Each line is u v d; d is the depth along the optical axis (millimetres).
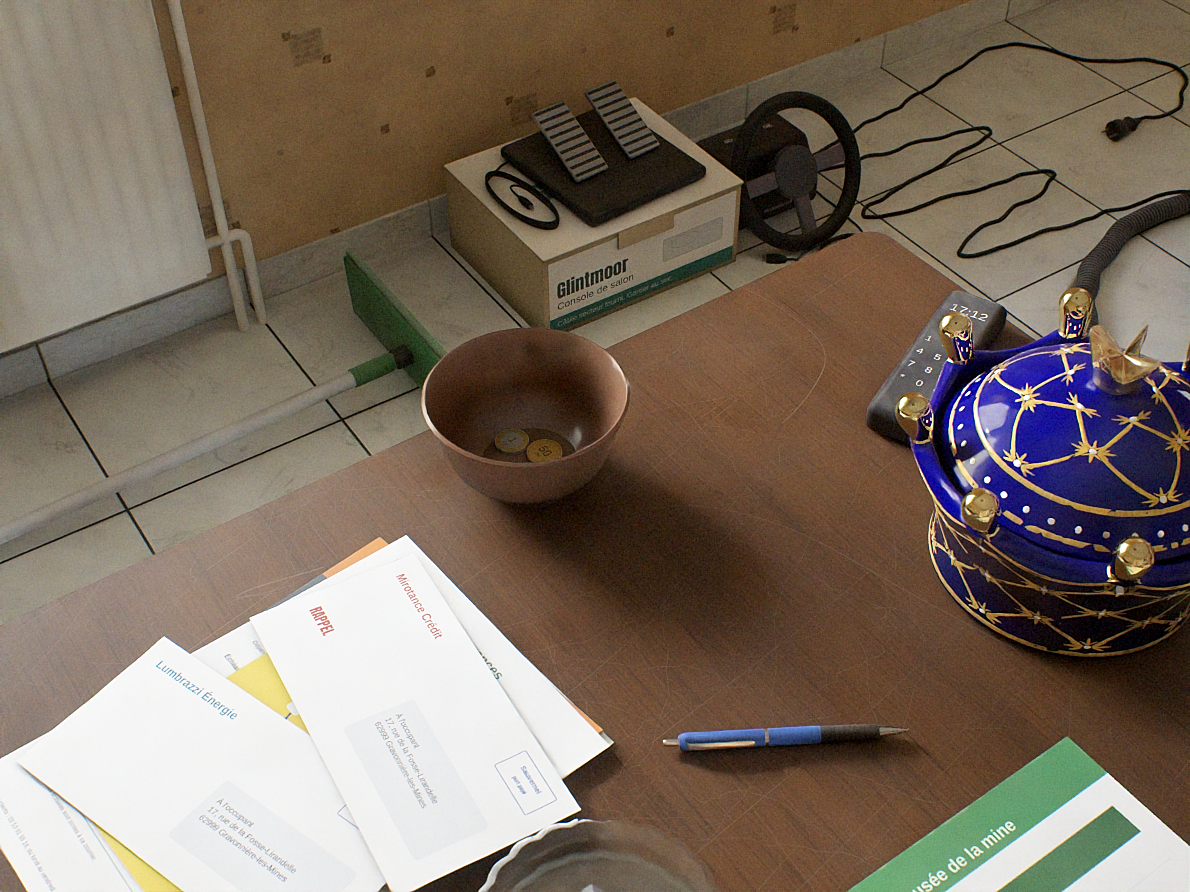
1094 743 880
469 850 818
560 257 2217
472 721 880
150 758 865
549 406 1056
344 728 875
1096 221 2521
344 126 2281
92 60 1906
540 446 1039
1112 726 888
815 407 1086
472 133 2426
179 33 1977
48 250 2022
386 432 2163
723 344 1137
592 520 1008
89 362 2263
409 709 886
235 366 2267
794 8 2666
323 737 871
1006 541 856
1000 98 2797
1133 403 870
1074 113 2759
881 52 2850
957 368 960
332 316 2350
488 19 2314
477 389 1042
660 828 840
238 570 978
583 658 925
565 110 2324
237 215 2267
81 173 1982
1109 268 2429
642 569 977
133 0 1889
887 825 841
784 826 841
